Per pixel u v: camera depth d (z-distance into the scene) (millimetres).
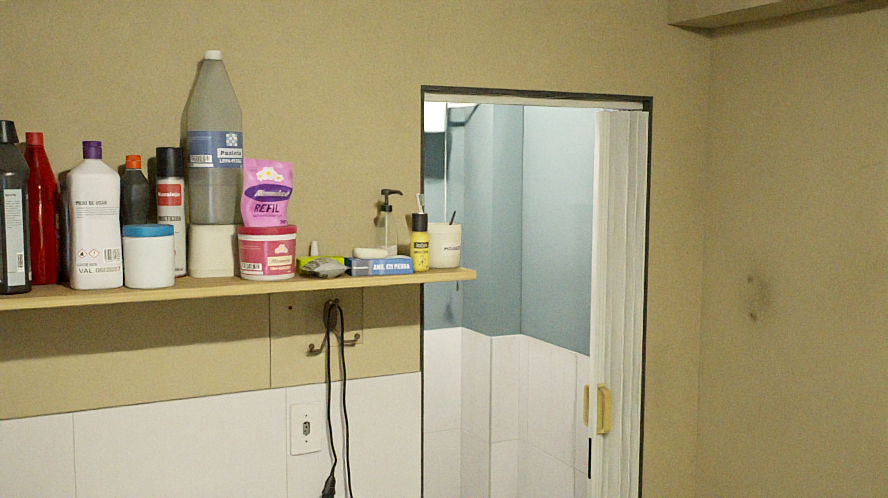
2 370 1728
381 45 2042
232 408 1947
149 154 1827
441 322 3337
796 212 2255
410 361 2143
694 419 2605
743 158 2407
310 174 1990
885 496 2060
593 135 2810
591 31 2311
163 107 1831
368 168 2053
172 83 1836
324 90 1988
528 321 3199
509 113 3142
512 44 2203
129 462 1854
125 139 1802
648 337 2494
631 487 2519
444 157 3281
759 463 2401
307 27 1957
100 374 1813
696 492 2626
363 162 2046
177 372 1886
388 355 2114
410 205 2112
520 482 3278
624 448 2489
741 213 2422
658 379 2524
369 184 2058
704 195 2547
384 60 2048
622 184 2400
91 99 1766
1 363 1726
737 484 2477
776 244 2317
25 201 1547
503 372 3220
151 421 1868
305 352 2016
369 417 2103
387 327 2106
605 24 2329
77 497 1812
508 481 3273
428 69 2102
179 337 1881
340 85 2004
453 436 3397
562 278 2993
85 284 1592
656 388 2524
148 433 1867
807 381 2247
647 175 2442
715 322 2529
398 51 2062
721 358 2513
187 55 1844
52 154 1742
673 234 2504
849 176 2113
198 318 1896
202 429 1920
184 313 1881
